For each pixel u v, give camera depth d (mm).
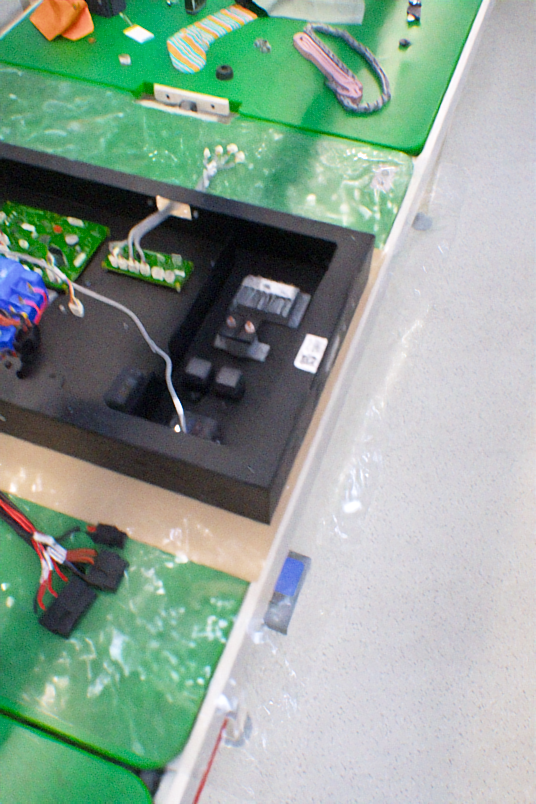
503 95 2745
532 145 2570
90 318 1065
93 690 773
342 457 1847
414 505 1769
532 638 1583
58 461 930
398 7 1578
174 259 1101
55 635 806
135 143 1311
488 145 2572
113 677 780
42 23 1504
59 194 1207
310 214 1199
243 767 1443
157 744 742
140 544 867
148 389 924
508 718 1491
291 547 1709
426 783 1424
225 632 807
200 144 1308
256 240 1123
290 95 1393
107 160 1284
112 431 838
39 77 1434
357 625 1602
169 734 747
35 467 925
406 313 2124
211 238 1157
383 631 1594
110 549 864
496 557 1691
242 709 1338
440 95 1389
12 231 1154
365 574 1669
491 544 1709
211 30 1515
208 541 865
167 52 1482
